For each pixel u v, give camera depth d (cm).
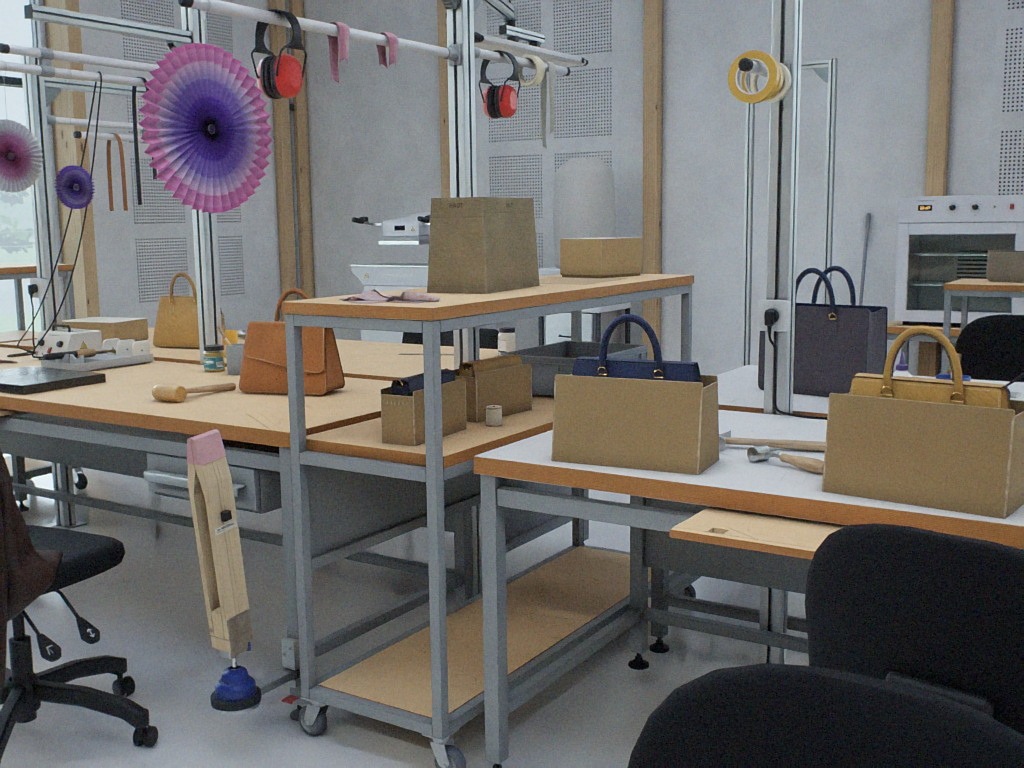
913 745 79.7
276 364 326.5
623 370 228.6
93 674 288.3
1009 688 118.6
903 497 195.1
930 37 679.0
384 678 273.1
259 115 259.9
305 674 267.7
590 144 815.5
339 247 961.2
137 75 819.2
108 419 306.9
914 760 79.5
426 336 234.1
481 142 867.3
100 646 332.8
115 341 414.4
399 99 905.3
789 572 284.6
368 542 283.3
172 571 403.6
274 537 385.1
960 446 188.9
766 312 277.0
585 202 754.6
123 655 325.6
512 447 248.0
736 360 775.2
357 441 257.2
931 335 192.1
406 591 378.4
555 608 320.4
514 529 378.6
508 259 284.3
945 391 193.3
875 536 125.9
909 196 697.9
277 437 271.7
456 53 322.3
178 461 294.6
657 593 320.4
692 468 219.4
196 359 416.0
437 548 240.1
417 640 297.5
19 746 269.6
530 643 294.3
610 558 366.7
